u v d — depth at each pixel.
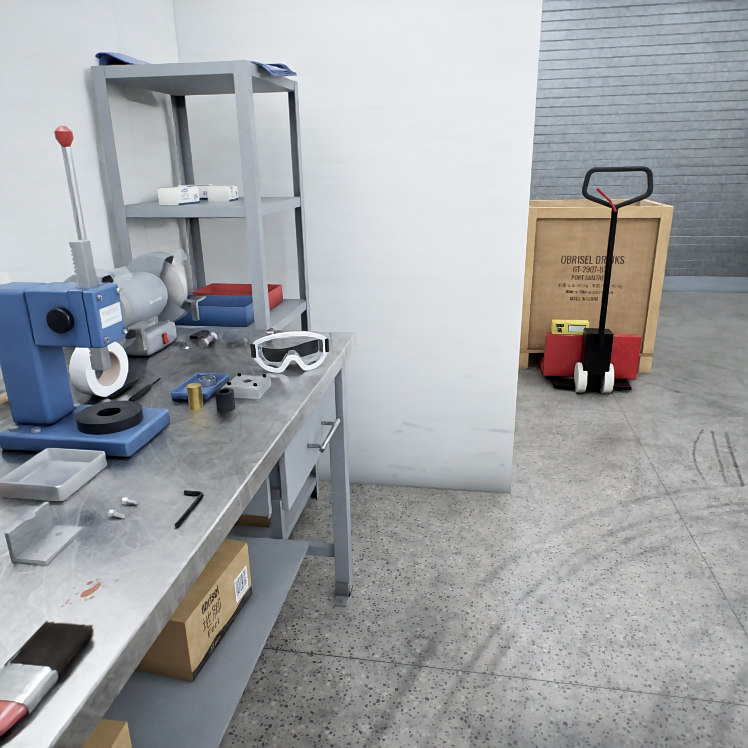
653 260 3.571
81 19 1.602
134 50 1.845
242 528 2.065
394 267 2.221
